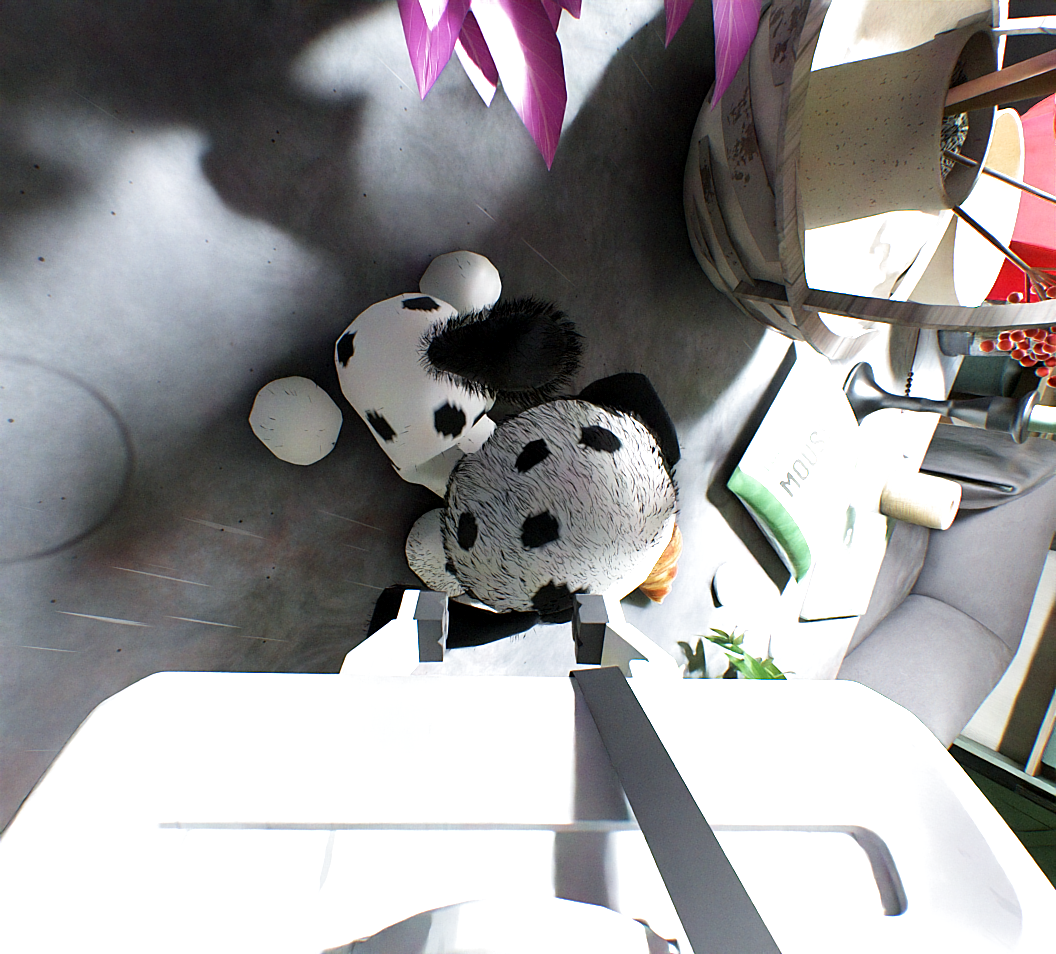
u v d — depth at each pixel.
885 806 0.110
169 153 0.234
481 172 0.324
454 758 0.116
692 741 0.122
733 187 0.340
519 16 0.214
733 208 0.339
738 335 0.525
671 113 0.407
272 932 0.087
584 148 0.366
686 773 0.115
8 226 0.210
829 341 0.368
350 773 0.112
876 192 0.344
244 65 0.243
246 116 0.248
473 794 0.109
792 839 0.106
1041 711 1.970
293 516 0.302
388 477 0.332
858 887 0.099
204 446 0.268
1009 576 1.583
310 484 0.304
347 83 0.270
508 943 0.076
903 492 0.839
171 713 0.123
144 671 0.274
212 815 0.103
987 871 0.095
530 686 0.135
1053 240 0.574
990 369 2.042
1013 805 4.027
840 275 0.487
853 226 0.499
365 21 0.268
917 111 0.305
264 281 0.267
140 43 0.221
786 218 0.301
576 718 0.126
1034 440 1.525
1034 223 0.589
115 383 0.241
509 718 0.126
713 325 0.497
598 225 0.388
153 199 0.234
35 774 0.255
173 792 0.107
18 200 0.210
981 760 2.058
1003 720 2.030
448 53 0.163
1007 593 1.599
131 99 0.223
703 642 0.620
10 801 0.252
